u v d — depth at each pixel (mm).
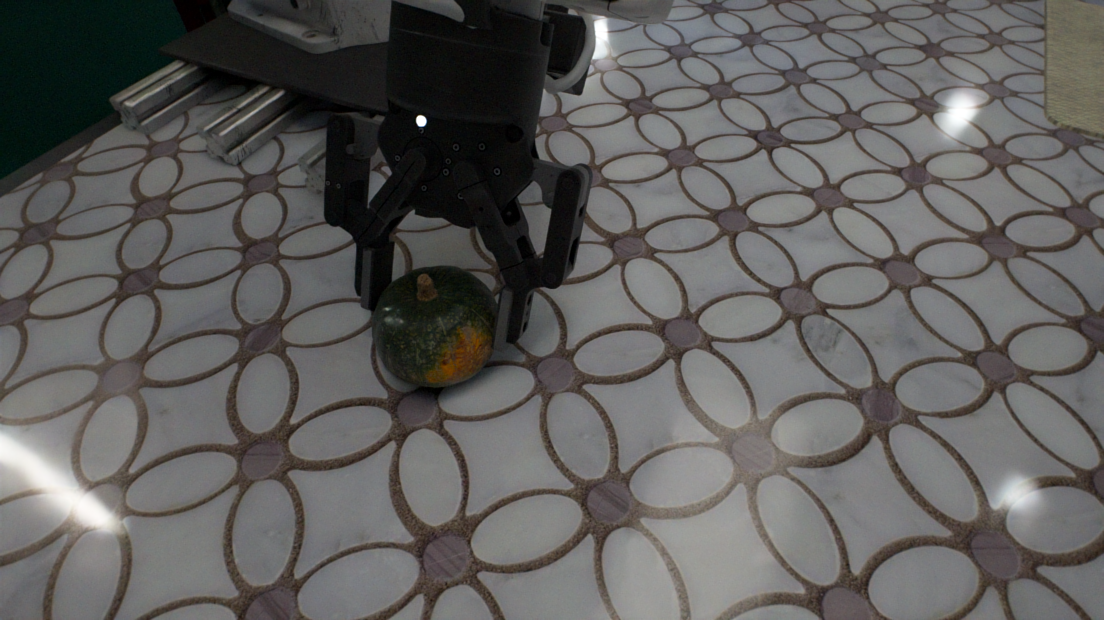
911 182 457
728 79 563
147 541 286
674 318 372
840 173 465
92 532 289
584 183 283
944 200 442
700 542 282
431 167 295
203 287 397
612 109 531
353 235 322
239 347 363
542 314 376
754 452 312
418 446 317
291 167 483
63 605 267
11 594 270
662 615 261
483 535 286
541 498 298
